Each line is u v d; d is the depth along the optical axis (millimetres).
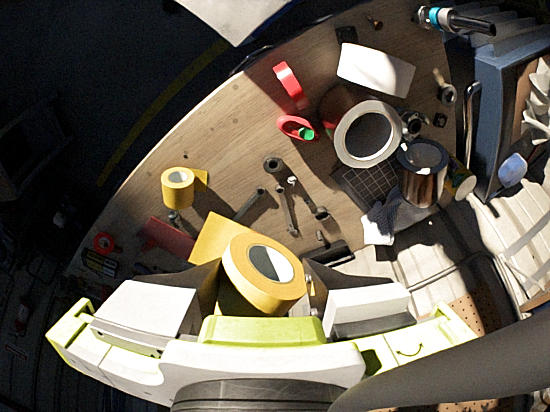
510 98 186
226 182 436
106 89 968
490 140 289
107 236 560
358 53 192
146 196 456
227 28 206
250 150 382
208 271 109
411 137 298
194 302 78
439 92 265
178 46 868
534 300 137
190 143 365
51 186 1142
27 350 615
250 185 444
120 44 786
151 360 52
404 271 519
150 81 991
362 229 575
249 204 476
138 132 1225
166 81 1007
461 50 235
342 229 569
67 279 866
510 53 128
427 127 334
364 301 72
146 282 86
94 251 656
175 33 811
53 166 1315
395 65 176
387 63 178
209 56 932
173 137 353
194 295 79
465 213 464
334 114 257
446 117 300
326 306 83
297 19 796
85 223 1655
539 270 183
